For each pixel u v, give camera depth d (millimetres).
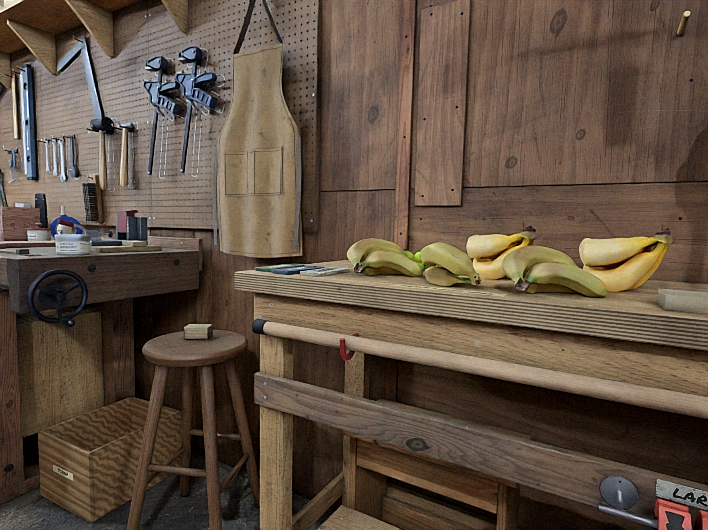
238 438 1427
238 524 1384
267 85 1398
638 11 943
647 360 584
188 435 1460
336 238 1384
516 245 900
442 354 691
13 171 2433
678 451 960
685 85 911
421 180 1214
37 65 2220
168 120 1727
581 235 1029
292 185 1358
